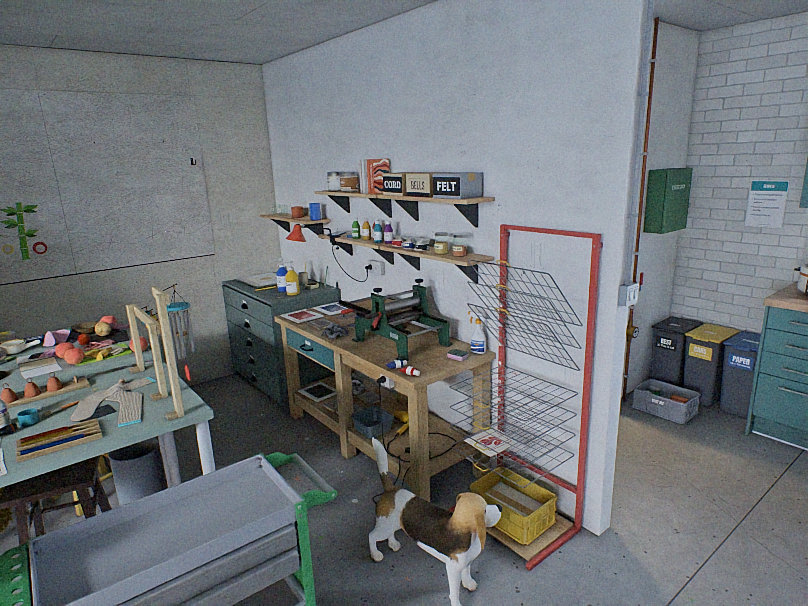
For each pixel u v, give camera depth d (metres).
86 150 3.587
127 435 1.949
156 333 2.175
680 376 3.854
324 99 3.611
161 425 2.014
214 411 3.903
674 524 2.568
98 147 3.628
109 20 2.778
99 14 2.661
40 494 1.956
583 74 2.104
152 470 2.835
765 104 3.389
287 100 4.014
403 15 2.841
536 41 2.240
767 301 3.057
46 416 2.121
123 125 3.697
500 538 2.465
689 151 3.802
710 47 3.568
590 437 2.431
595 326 2.292
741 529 2.518
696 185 3.811
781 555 2.351
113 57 3.587
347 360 3.000
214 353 4.443
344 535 2.575
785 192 3.396
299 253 4.368
